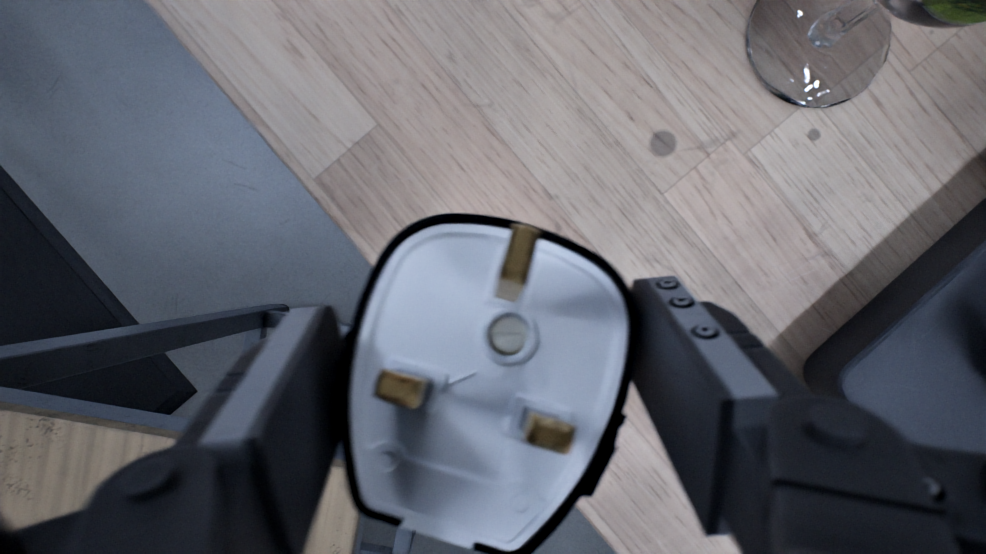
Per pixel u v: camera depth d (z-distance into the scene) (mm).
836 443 52
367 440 90
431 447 90
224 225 1158
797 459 51
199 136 1154
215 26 251
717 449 64
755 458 58
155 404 1160
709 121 249
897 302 229
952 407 247
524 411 86
